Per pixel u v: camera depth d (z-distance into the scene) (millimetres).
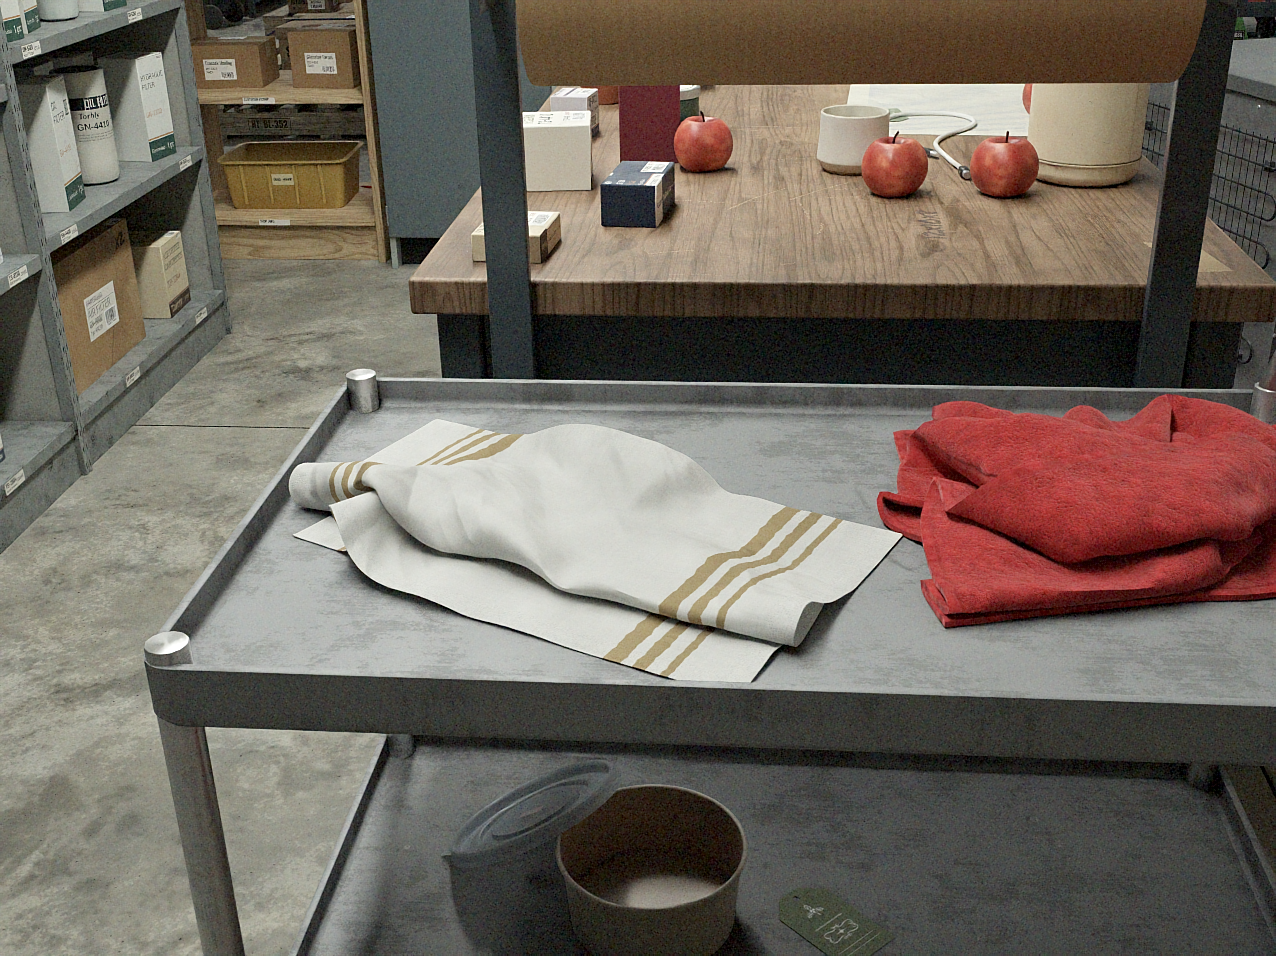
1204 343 1334
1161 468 912
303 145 4788
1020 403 1147
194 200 3788
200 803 838
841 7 1062
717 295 1328
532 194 1634
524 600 891
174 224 3822
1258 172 2500
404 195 4347
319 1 9155
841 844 1207
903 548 948
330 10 9228
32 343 2994
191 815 839
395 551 946
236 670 790
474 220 1536
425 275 1358
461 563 935
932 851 1197
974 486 971
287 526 996
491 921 1132
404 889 1168
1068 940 1100
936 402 1153
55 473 2997
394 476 962
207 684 796
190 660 806
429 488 966
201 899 867
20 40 2859
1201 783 1261
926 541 919
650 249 1422
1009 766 1294
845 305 1321
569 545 947
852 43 1081
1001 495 906
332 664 834
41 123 3040
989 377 1378
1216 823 1222
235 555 934
